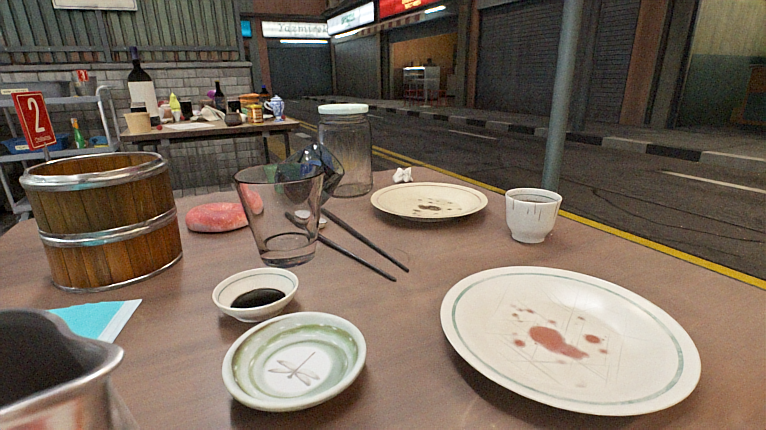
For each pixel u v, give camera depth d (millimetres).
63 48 2962
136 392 260
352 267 428
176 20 3241
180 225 561
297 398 241
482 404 246
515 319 325
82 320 330
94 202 360
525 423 232
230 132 1704
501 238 496
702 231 2404
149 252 406
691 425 227
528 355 283
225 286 357
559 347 289
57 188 345
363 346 266
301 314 304
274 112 1838
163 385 266
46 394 117
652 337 283
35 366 180
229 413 243
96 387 129
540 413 239
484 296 344
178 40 3293
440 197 648
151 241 406
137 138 1555
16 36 2829
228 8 3381
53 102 2515
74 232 364
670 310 338
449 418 237
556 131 1734
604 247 464
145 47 3194
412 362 284
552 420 233
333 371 264
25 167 2892
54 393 118
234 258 455
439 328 322
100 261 379
